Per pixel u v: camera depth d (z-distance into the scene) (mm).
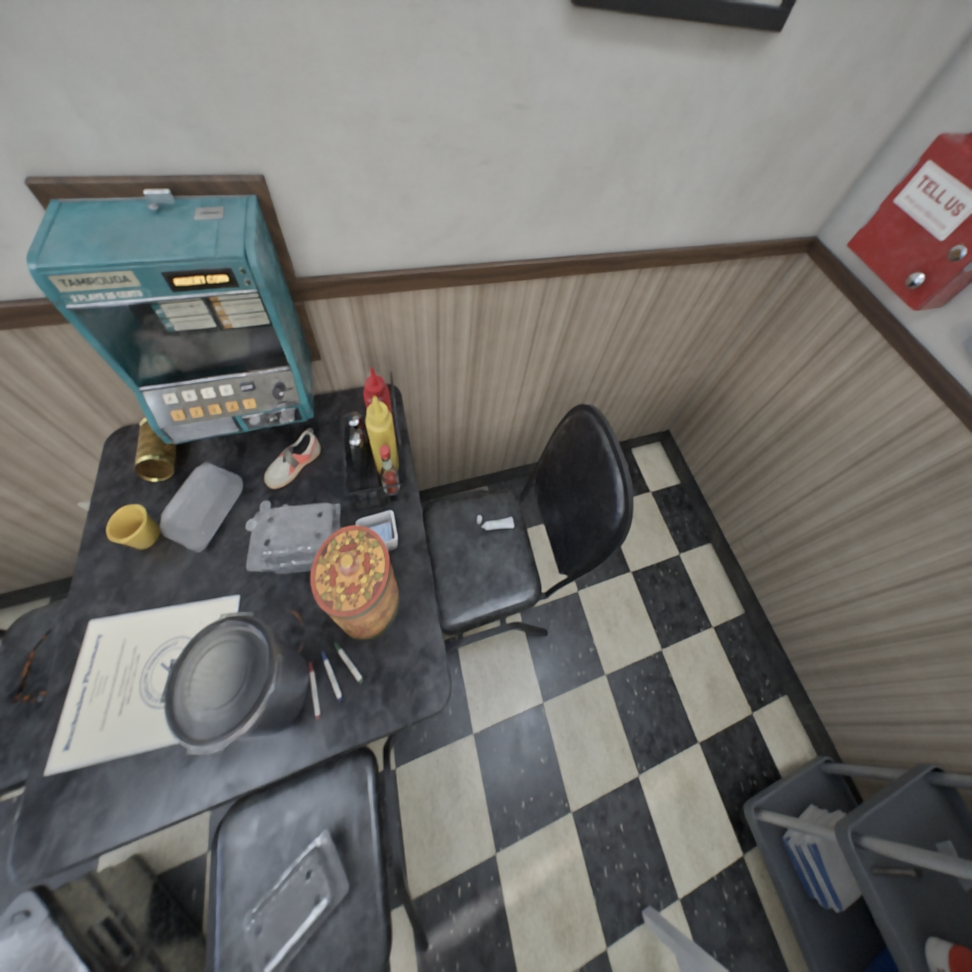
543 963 1133
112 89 529
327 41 561
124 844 599
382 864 844
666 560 1800
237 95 573
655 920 1139
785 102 865
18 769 822
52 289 542
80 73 510
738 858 1318
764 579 1618
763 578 1622
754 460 1581
